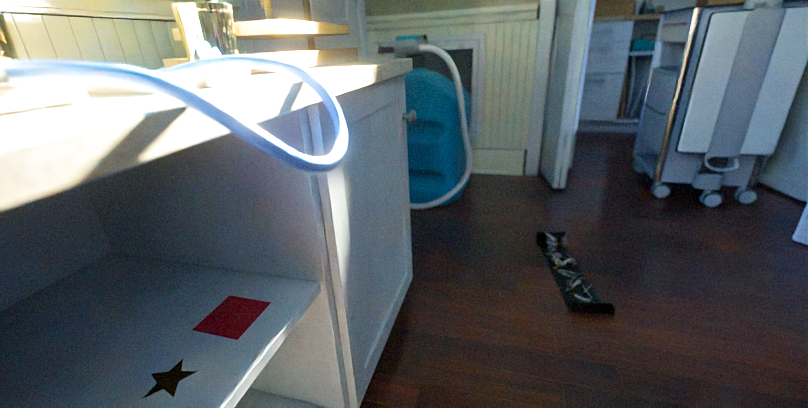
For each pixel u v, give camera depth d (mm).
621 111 3002
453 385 892
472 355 973
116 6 747
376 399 867
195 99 269
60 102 299
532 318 1089
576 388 866
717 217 1603
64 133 201
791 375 868
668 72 1731
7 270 591
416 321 1103
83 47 706
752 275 1221
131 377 450
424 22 2058
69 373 461
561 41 1849
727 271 1247
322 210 578
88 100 347
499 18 1942
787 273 1221
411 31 2110
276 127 520
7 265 591
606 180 2071
